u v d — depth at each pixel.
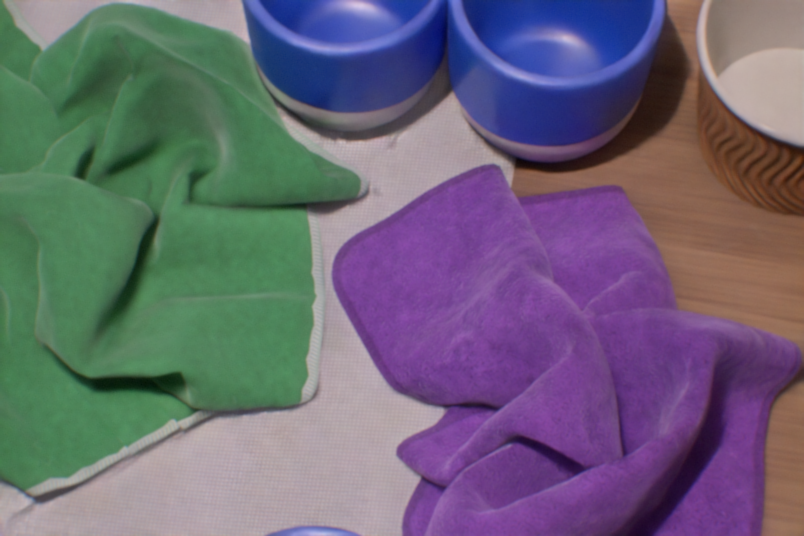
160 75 0.780
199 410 0.763
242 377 0.758
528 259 0.754
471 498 0.706
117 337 0.770
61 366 0.772
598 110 0.768
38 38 0.841
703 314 0.786
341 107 0.789
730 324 0.739
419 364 0.759
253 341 0.769
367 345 0.775
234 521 0.748
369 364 0.776
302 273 0.792
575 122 0.771
